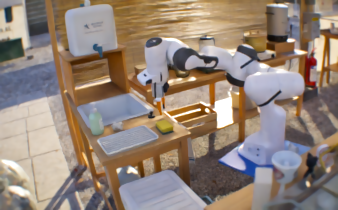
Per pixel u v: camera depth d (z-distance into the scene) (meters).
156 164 2.226
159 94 1.264
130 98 1.950
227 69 1.398
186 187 1.183
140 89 2.083
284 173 0.638
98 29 1.747
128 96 1.971
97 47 1.682
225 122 2.547
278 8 2.638
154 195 1.151
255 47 2.536
